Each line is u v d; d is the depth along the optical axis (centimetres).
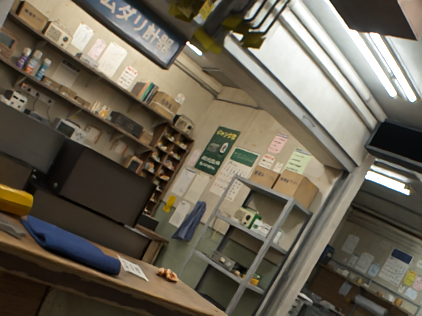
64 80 351.0
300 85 273.1
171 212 466.1
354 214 749.8
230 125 451.0
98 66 348.7
